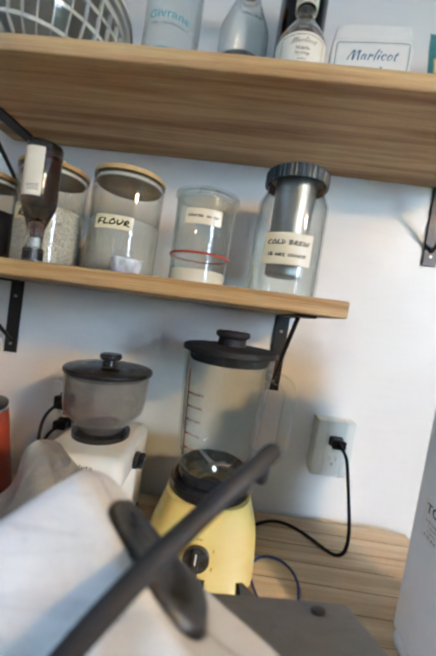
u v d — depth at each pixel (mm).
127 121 517
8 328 652
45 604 53
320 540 564
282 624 119
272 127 482
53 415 622
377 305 619
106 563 55
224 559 404
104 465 410
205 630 58
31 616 52
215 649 54
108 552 57
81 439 449
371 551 552
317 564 505
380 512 636
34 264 403
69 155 635
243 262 628
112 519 63
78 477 68
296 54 427
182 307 637
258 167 618
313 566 500
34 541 59
